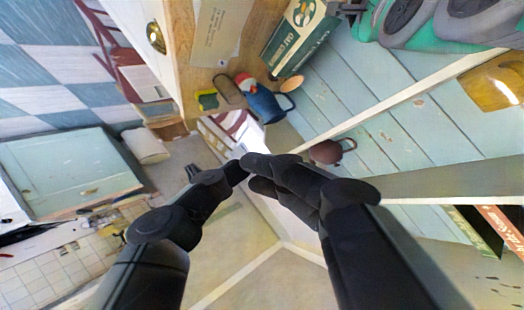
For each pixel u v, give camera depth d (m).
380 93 0.488
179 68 0.407
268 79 0.635
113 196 1.276
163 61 0.497
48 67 0.920
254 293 1.547
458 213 0.353
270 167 0.078
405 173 0.534
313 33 0.371
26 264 1.363
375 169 0.633
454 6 0.115
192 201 0.071
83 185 1.244
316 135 0.759
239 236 2.089
